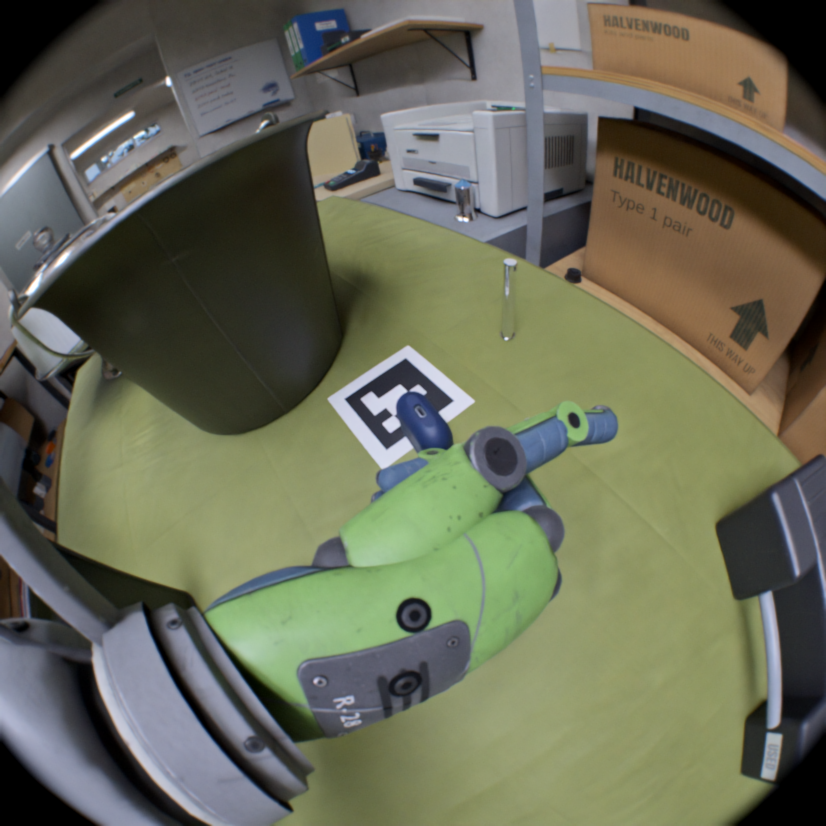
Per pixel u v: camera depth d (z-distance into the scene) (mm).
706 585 161
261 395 276
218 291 184
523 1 170
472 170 540
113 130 2424
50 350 170
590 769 108
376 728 155
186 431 331
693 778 65
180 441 324
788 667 72
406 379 315
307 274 248
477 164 522
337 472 272
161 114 3091
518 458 101
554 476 239
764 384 388
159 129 3353
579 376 286
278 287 223
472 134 472
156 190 100
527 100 328
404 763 137
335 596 63
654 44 139
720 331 391
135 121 2791
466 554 75
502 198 560
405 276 418
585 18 297
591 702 141
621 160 360
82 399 445
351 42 647
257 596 62
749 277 288
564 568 199
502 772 123
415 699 62
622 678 144
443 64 736
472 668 71
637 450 235
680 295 431
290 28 681
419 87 901
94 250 105
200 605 217
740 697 93
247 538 249
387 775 131
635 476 224
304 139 183
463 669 66
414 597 65
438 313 364
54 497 1085
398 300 389
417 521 79
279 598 62
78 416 416
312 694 51
